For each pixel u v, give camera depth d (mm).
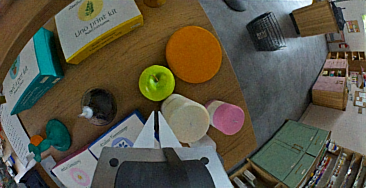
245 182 1465
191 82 310
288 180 843
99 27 210
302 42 1702
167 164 54
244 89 1346
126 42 276
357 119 695
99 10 203
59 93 237
